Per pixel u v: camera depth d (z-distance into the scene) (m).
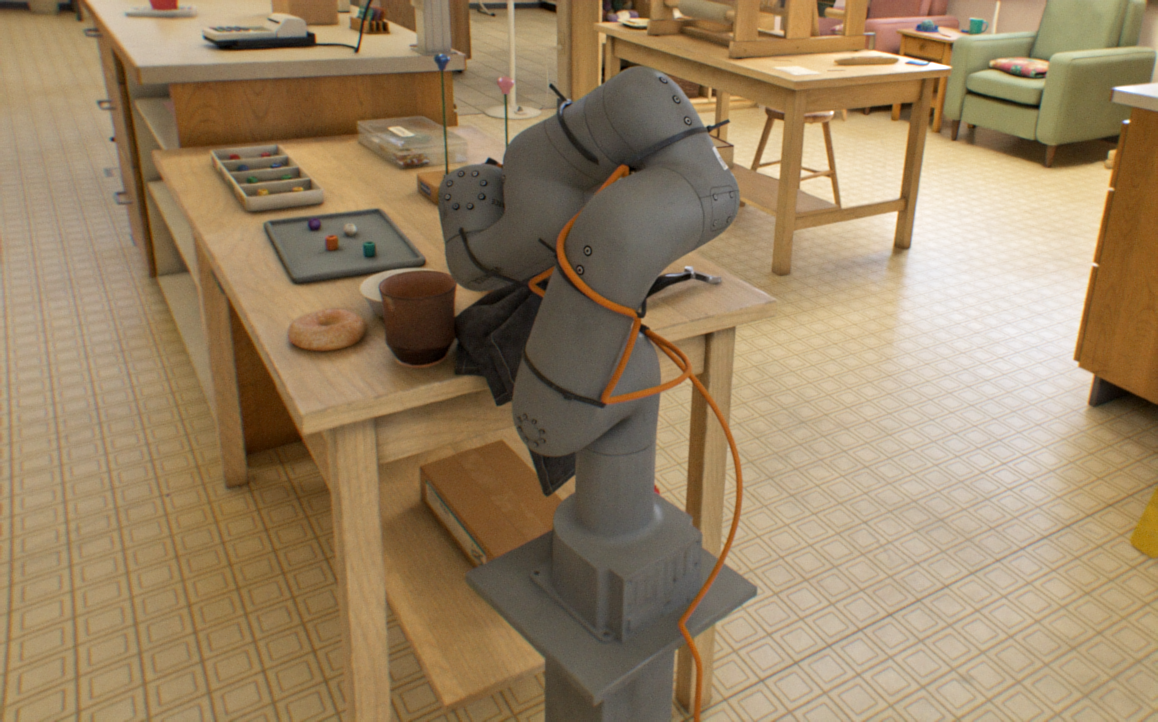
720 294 1.365
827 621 1.809
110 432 2.294
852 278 3.453
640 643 0.925
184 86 1.924
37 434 2.280
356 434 1.094
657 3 3.905
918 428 2.487
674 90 0.814
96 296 2.992
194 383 2.522
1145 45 5.458
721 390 1.404
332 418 1.028
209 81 1.946
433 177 1.715
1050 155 5.056
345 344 1.147
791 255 3.434
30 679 1.636
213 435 2.298
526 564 1.023
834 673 1.691
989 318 3.181
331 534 1.975
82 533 1.958
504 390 1.106
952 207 4.340
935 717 1.616
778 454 2.332
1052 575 1.973
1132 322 2.507
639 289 0.735
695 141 0.802
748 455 2.321
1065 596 1.916
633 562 0.920
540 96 6.169
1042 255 3.793
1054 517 2.160
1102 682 1.714
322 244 1.456
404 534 1.646
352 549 1.137
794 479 2.237
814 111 3.303
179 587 1.820
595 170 0.837
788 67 3.374
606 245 0.721
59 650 1.686
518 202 0.853
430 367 1.118
